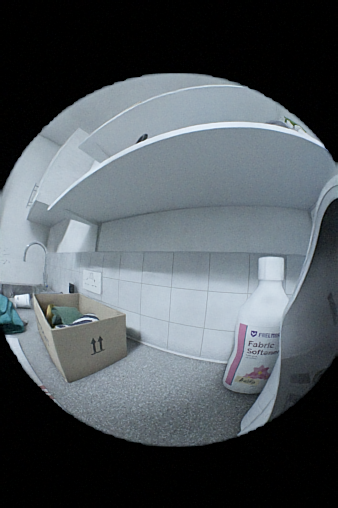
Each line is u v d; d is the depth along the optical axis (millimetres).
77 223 629
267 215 289
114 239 476
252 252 299
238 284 297
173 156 179
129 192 295
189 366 270
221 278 314
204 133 126
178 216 385
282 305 164
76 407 69
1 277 385
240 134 113
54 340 131
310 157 88
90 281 487
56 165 448
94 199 316
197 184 254
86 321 241
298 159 109
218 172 207
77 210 375
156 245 401
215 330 302
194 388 189
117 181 246
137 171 218
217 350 292
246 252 297
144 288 392
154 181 252
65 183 554
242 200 288
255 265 286
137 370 236
